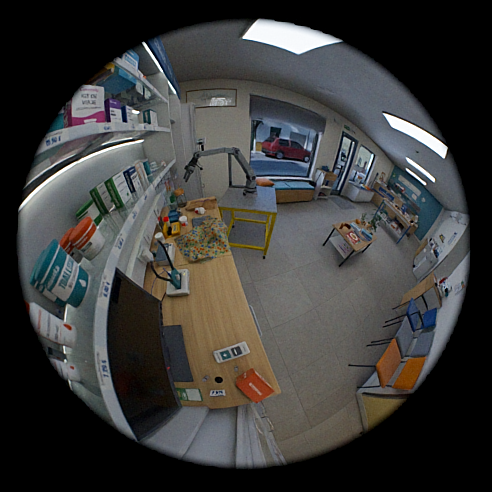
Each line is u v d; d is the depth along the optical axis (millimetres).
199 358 335
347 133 1844
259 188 1506
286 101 1266
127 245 455
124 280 239
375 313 1044
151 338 254
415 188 1872
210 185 2383
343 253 1603
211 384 263
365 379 423
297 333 1081
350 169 2842
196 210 889
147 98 244
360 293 1311
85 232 116
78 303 71
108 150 243
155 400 91
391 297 1130
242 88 1034
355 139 1973
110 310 152
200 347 367
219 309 482
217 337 402
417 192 1819
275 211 1161
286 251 1847
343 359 756
